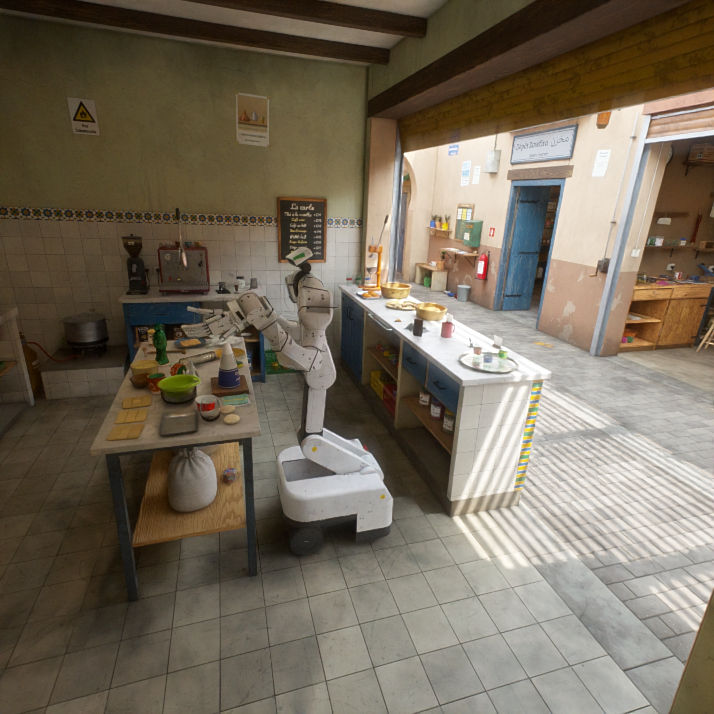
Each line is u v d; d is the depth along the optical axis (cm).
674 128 462.8
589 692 181.8
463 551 248.0
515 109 282.9
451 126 358.5
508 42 234.6
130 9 329.2
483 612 212.5
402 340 325.9
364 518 241.4
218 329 166.3
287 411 397.9
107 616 204.1
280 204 453.7
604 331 566.5
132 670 182.2
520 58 246.1
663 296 578.7
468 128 336.8
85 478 297.6
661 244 596.1
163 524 213.6
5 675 179.9
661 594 227.8
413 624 205.0
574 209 602.6
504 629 204.8
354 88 440.9
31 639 193.6
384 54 385.3
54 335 435.9
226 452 273.4
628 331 637.1
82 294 431.1
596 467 333.2
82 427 359.3
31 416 373.6
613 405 437.3
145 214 423.7
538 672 187.5
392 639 197.8
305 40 365.4
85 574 225.3
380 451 341.1
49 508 269.6
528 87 267.8
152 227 429.1
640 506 292.6
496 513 279.2
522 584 228.9
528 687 181.6
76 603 210.0
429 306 375.0
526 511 282.3
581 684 184.0
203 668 183.5
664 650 199.9
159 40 386.0
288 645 193.5
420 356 297.9
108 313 442.9
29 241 405.5
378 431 370.0
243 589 219.2
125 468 309.2
